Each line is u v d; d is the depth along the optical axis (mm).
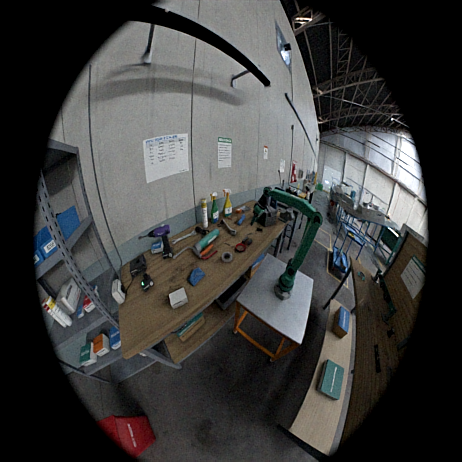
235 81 751
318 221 462
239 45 472
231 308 1191
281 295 746
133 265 605
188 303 546
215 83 661
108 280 457
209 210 1279
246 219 1278
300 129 2659
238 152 1267
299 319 614
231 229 1064
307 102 2659
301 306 688
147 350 400
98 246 440
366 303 360
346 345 529
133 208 652
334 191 5908
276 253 1645
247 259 816
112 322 325
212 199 1075
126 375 406
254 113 1168
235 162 1296
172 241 925
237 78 753
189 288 619
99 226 425
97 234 400
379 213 1479
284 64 996
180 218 1041
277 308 711
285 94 1414
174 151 755
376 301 307
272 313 686
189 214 1104
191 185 1007
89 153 206
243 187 1567
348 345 513
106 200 436
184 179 931
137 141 487
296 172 3355
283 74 1131
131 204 628
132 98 290
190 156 883
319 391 341
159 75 325
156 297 535
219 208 1380
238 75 662
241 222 1223
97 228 412
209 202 1240
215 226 1151
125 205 587
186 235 1005
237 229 1116
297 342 498
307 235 530
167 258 788
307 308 663
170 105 536
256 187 1801
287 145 2207
